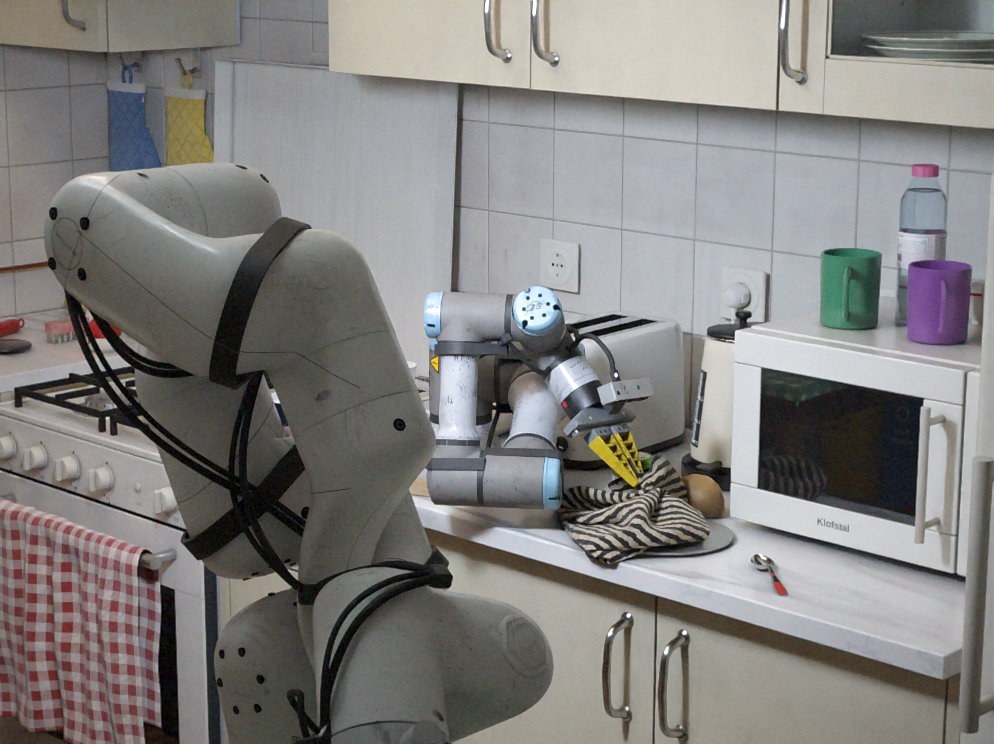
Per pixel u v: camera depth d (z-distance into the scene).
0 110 4.103
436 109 3.551
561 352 2.792
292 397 1.298
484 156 3.551
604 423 2.776
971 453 2.505
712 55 2.761
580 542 2.675
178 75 4.104
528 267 3.518
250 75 3.883
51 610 3.487
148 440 3.427
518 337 2.739
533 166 3.475
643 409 3.115
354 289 1.304
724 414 2.953
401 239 3.644
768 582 2.560
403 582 1.228
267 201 1.402
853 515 2.640
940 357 2.560
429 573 1.238
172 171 1.366
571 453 3.057
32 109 4.155
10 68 4.105
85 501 3.470
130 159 4.171
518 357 2.751
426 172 3.583
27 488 3.589
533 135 3.464
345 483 1.281
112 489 3.420
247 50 3.945
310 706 1.343
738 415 2.746
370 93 3.661
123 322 1.305
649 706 2.692
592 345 3.031
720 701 2.605
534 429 2.785
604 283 3.404
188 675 3.340
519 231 3.520
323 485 1.289
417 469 1.313
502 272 3.563
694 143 3.231
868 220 3.027
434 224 3.523
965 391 2.504
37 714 3.529
